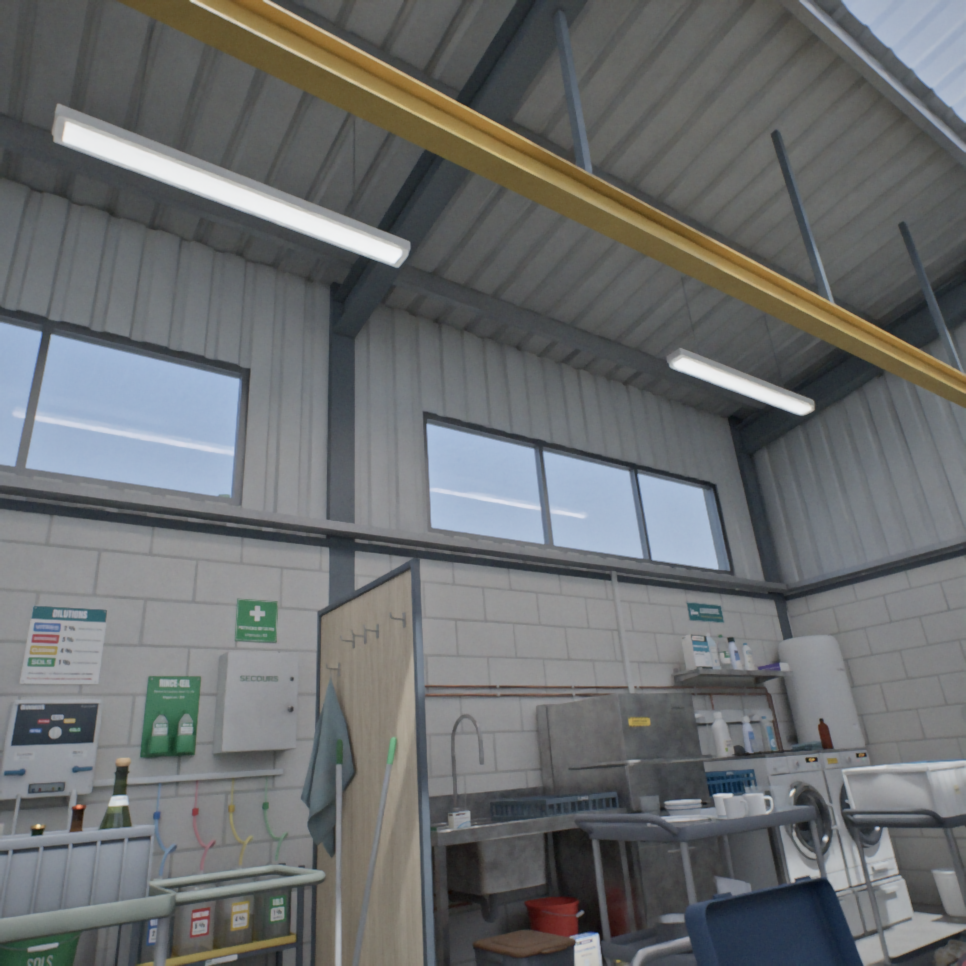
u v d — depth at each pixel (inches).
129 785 124.57
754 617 245.25
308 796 122.54
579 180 108.07
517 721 175.07
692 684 215.45
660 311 224.74
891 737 222.43
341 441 174.89
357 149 160.53
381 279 172.33
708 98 164.12
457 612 176.54
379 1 134.73
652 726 159.45
